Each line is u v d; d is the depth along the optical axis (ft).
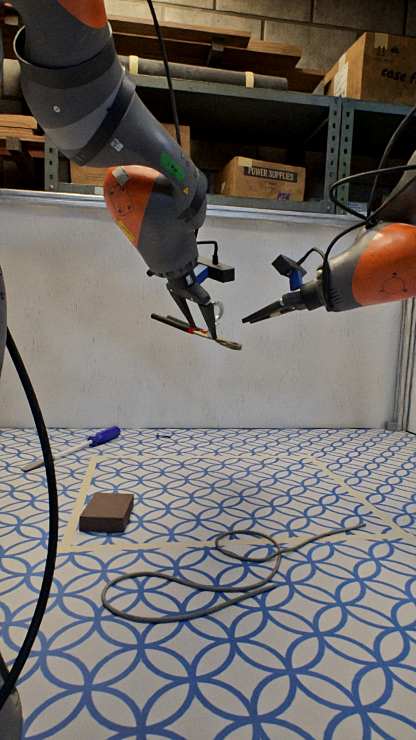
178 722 1.252
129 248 4.315
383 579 1.997
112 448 3.802
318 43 6.133
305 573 2.021
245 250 4.494
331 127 4.765
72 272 4.260
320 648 1.558
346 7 6.130
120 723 1.242
